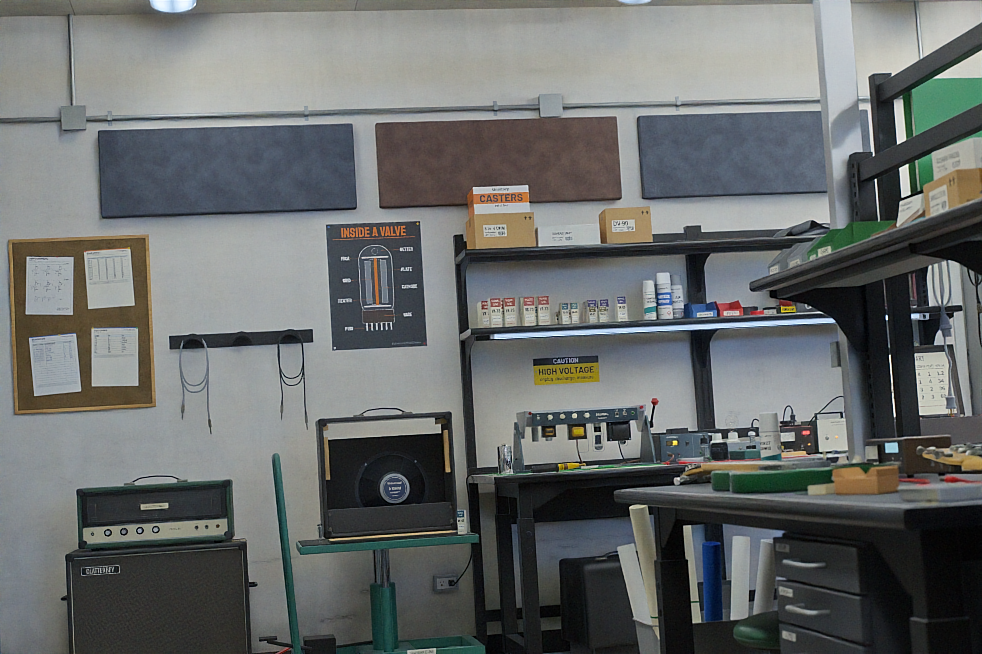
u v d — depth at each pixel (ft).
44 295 22.259
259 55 23.066
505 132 23.336
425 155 23.123
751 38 24.245
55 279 22.301
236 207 22.636
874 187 13.714
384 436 21.646
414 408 22.955
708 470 12.541
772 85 24.230
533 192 23.320
